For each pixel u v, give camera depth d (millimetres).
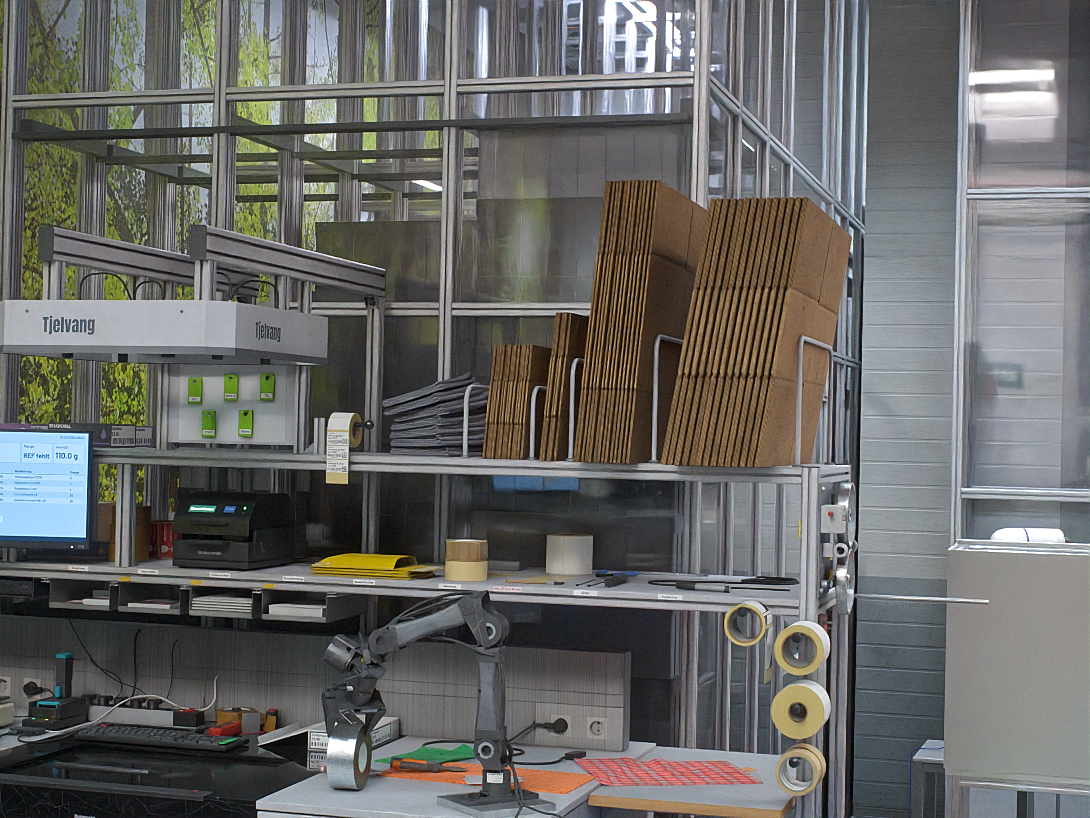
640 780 4405
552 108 6201
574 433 4548
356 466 4561
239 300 5283
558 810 4007
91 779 4298
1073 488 7665
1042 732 5948
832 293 4706
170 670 5141
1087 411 7655
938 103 7860
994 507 7759
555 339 4406
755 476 4272
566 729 4810
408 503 5856
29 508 4738
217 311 4082
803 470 4239
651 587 4477
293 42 5916
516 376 4459
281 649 5045
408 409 4754
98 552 4938
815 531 4229
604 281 4303
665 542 5103
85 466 4736
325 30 10016
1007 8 7784
